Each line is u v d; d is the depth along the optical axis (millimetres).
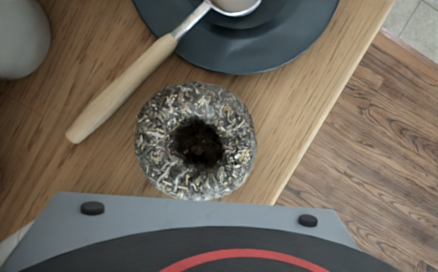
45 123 325
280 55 321
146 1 309
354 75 1250
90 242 108
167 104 290
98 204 124
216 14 324
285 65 337
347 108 1258
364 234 1300
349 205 1287
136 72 300
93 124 308
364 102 1261
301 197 1272
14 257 98
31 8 290
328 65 339
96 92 326
